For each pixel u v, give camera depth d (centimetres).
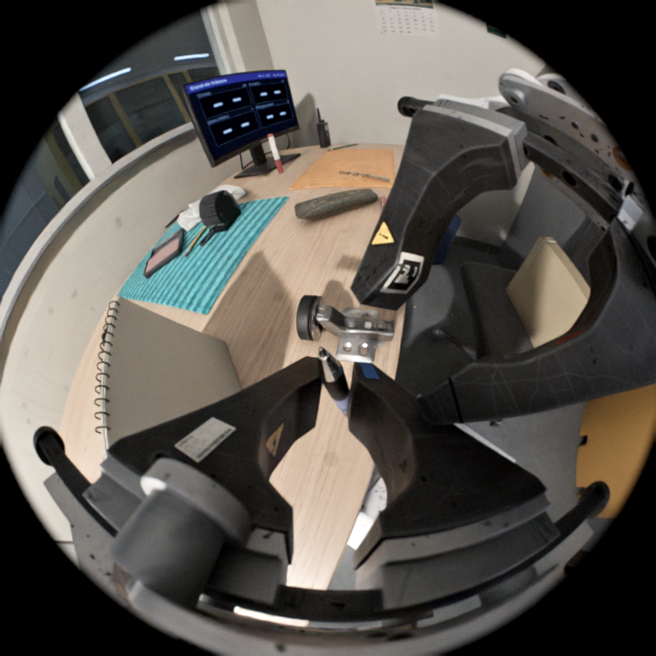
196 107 26.6
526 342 41.3
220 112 33.1
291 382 7.0
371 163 47.1
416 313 106.2
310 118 81.7
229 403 5.2
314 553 11.1
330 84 60.1
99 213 26.7
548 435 58.1
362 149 57.7
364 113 73.0
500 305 48.3
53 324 20.5
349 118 77.8
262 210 38.5
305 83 60.8
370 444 6.9
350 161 49.8
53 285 19.1
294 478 15.0
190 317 26.4
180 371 14.0
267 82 36.1
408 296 8.3
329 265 26.9
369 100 65.1
